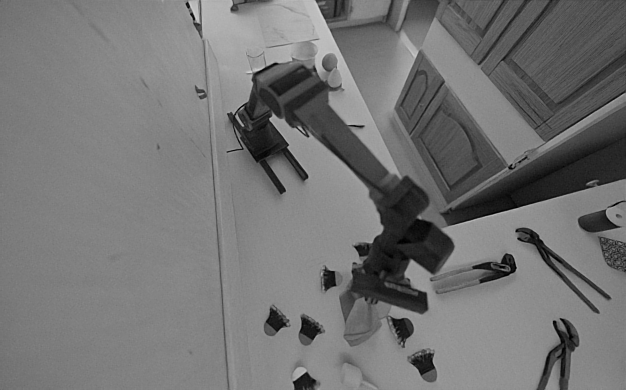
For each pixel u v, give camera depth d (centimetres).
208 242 46.5
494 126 110.7
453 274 56.8
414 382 48.5
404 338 51.1
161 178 34.9
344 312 54.1
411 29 256.6
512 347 51.0
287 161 73.4
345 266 59.0
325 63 87.4
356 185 69.3
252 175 71.2
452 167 142.7
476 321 53.3
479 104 115.9
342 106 83.7
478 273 57.9
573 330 51.4
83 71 24.6
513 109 100.1
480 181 123.9
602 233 62.1
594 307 53.6
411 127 175.3
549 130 87.0
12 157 16.3
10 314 14.3
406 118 179.2
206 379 34.1
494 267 57.3
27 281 15.5
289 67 36.3
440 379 48.7
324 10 241.8
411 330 52.3
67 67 22.7
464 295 55.8
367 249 60.6
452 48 124.0
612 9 65.3
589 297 55.3
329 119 33.5
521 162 97.0
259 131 64.9
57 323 16.7
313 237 62.4
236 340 45.3
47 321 16.1
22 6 19.7
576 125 76.4
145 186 30.6
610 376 48.6
